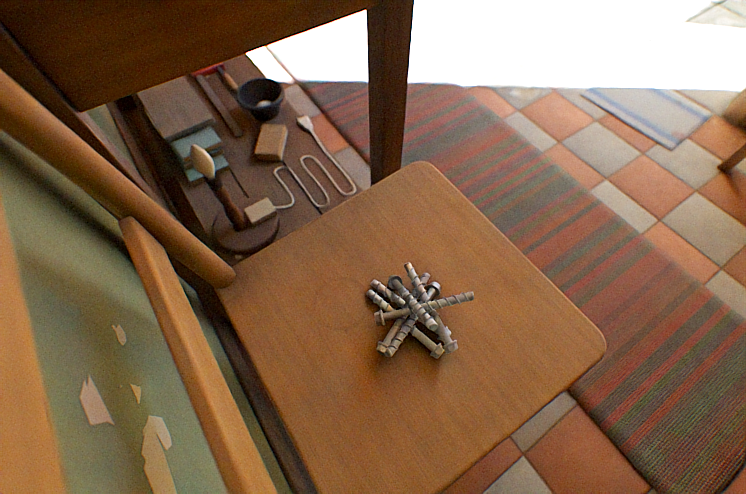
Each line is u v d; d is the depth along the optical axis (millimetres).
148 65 394
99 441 266
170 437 365
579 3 1758
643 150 1273
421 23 1653
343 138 1284
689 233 1102
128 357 377
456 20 1670
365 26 1624
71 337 305
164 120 923
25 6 309
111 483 254
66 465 226
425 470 395
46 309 295
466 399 431
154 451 324
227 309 484
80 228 447
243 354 906
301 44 1550
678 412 845
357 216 560
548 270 1026
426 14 1691
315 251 529
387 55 557
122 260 520
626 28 1655
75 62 356
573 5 1739
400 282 496
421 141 1272
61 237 388
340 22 1638
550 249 1060
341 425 416
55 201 423
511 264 522
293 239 538
